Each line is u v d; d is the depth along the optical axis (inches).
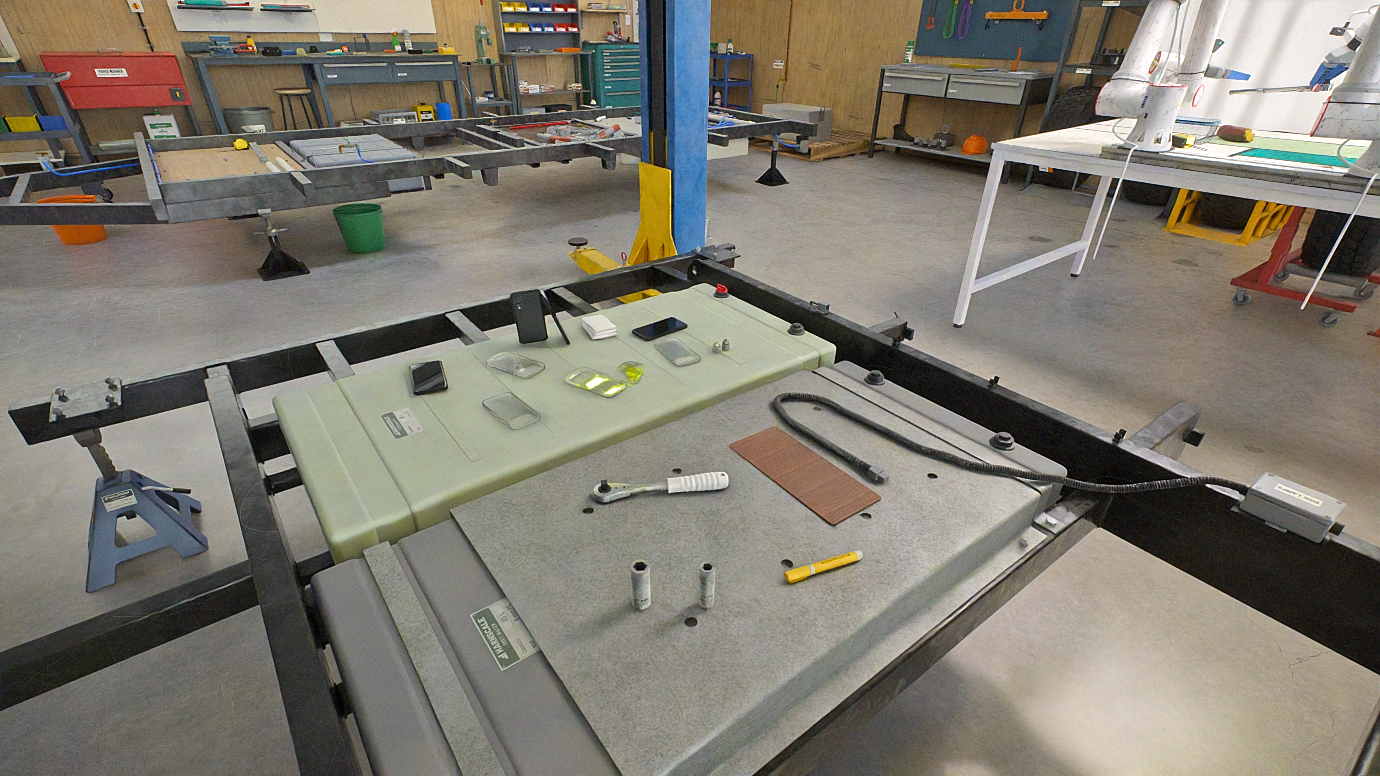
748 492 48.70
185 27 247.12
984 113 257.83
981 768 53.91
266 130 257.03
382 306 135.61
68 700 58.71
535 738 32.49
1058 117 209.81
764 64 340.10
